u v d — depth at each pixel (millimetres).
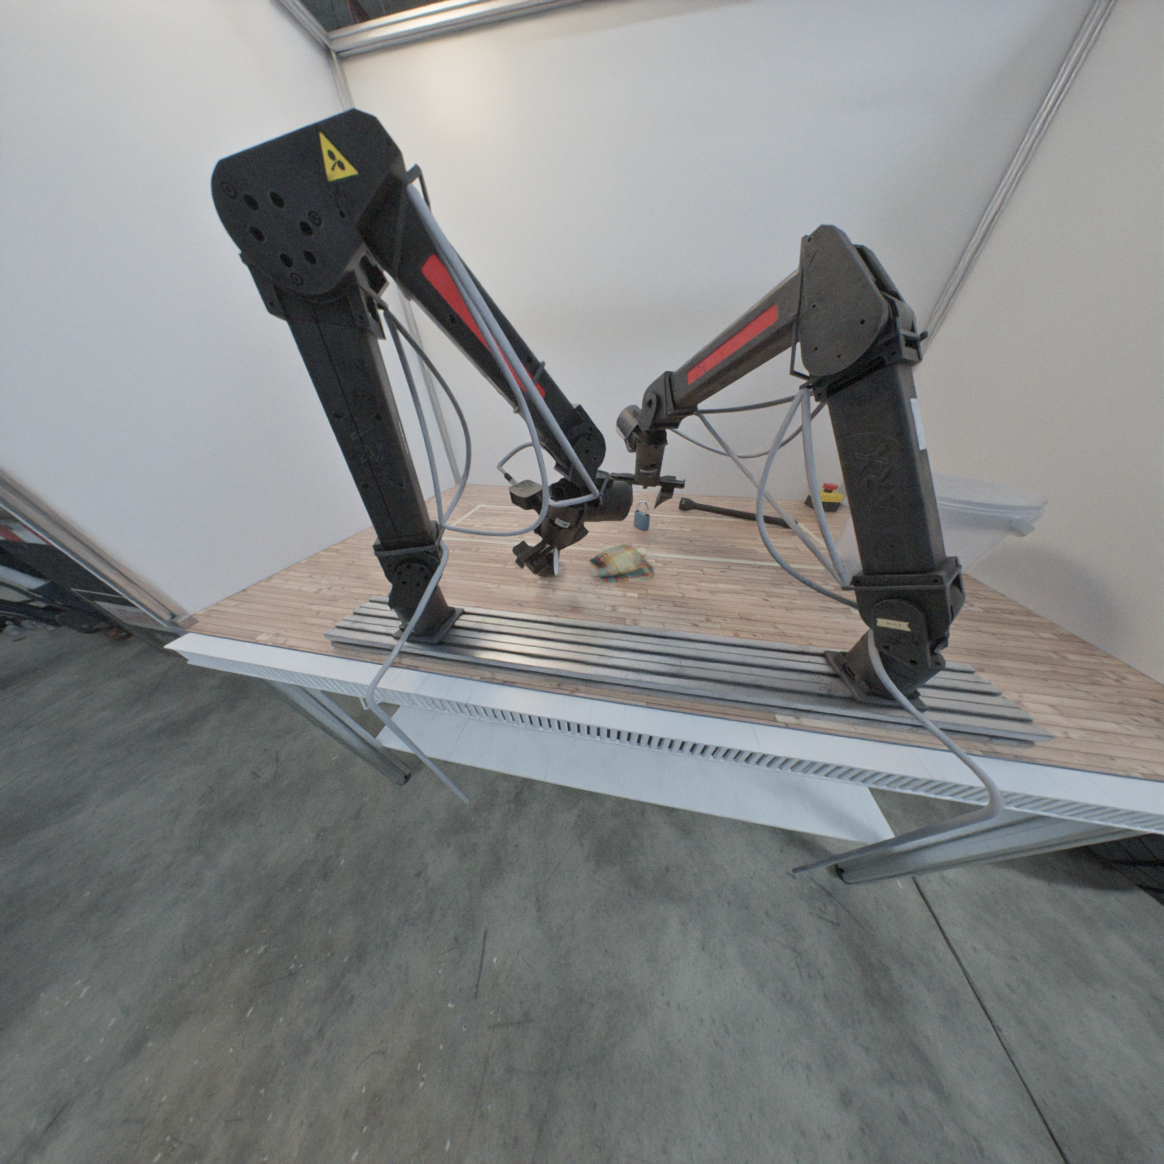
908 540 227
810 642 389
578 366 806
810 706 281
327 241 161
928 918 647
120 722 1056
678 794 689
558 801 855
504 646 349
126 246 353
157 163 368
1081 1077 483
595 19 481
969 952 604
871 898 676
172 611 411
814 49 464
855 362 215
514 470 1031
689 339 728
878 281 237
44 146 296
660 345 745
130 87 342
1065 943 609
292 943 622
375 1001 561
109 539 363
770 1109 469
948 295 591
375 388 217
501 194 628
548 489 314
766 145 531
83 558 337
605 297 706
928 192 529
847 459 247
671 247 635
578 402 862
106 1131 450
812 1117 463
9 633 1439
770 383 753
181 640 399
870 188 539
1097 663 352
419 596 315
